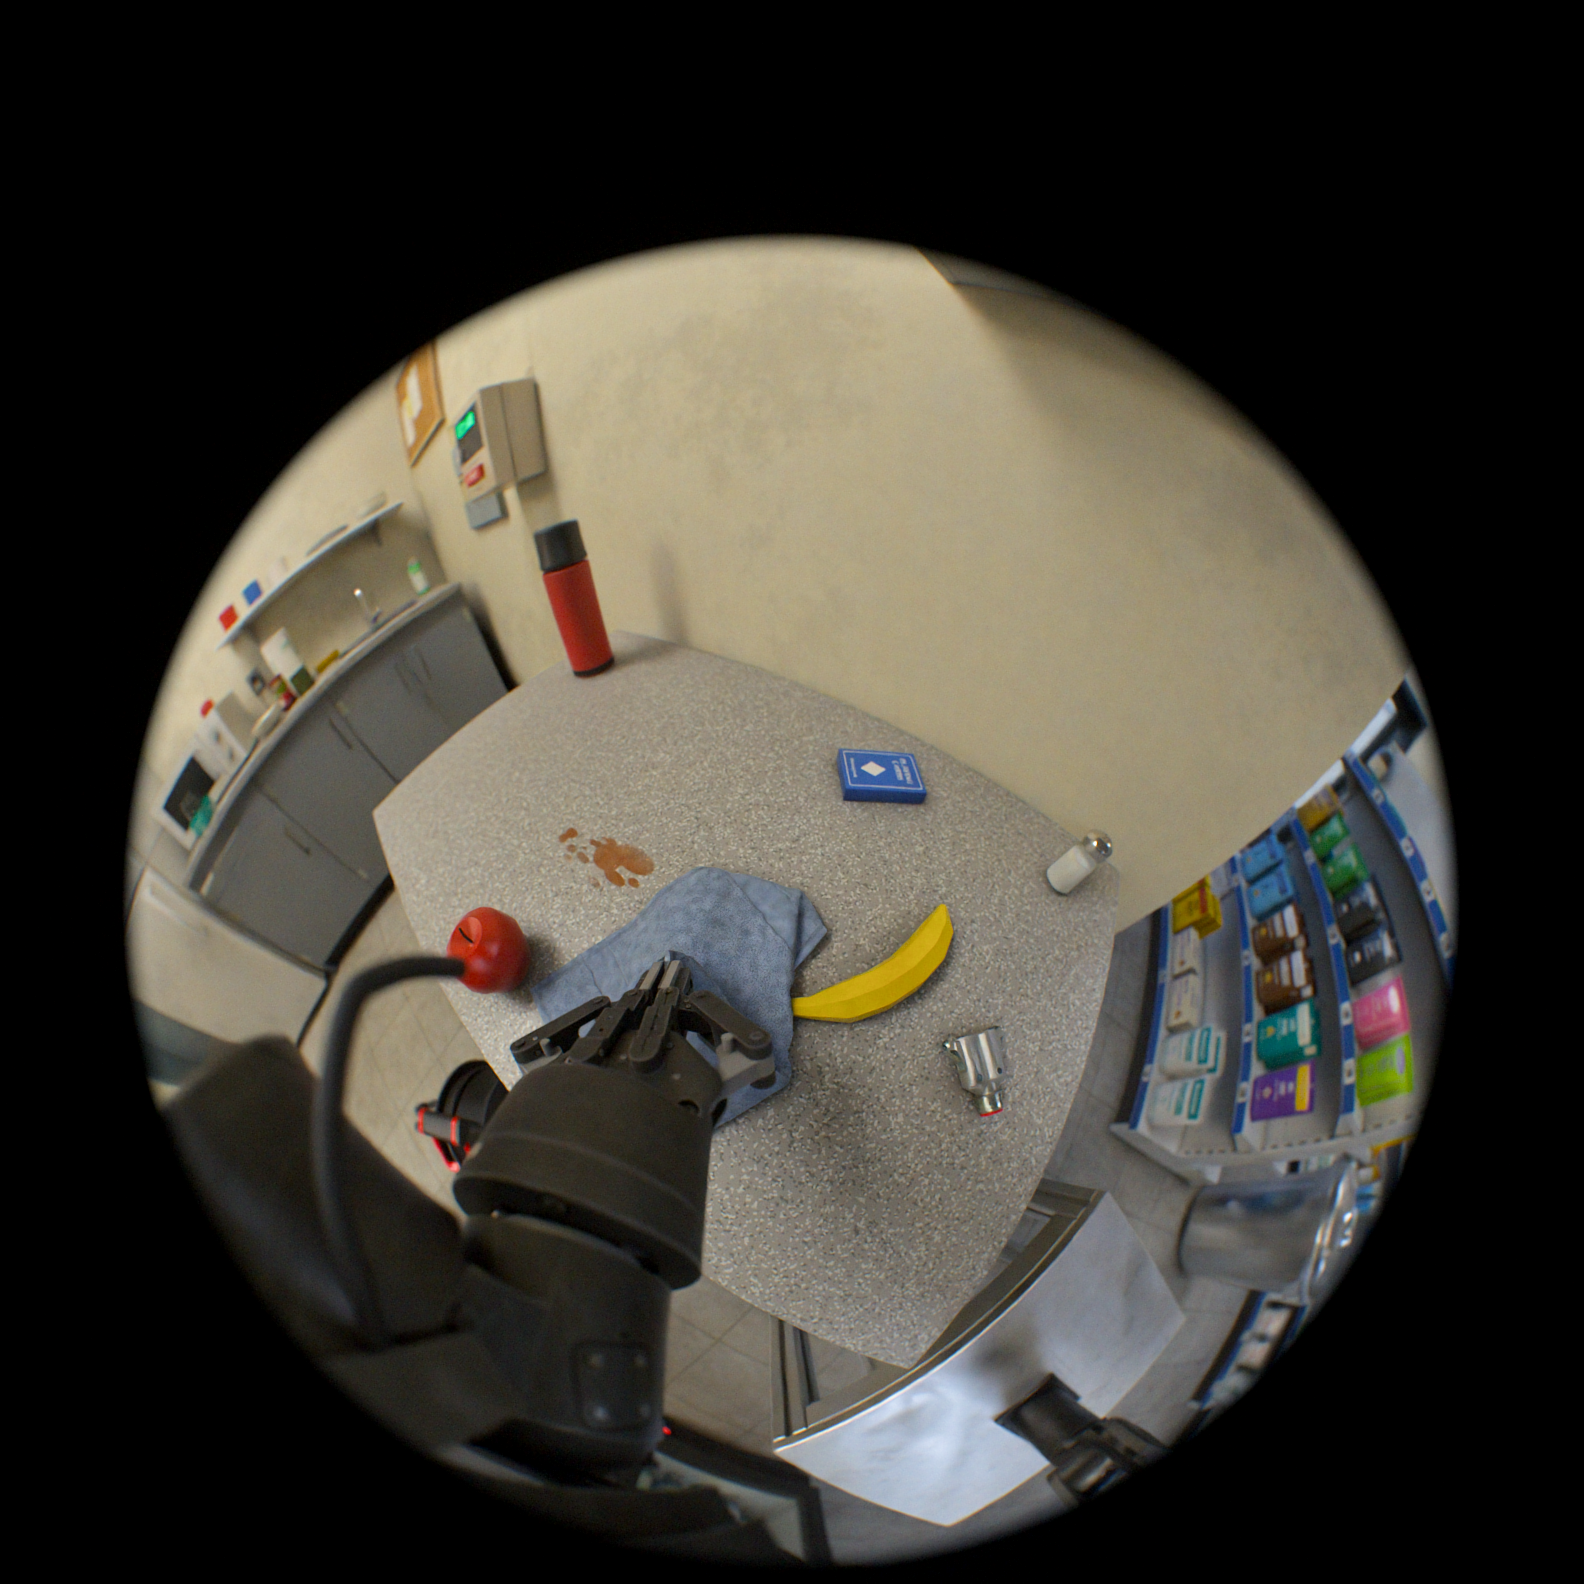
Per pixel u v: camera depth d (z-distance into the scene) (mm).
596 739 423
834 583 354
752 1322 587
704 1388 449
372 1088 712
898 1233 205
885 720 480
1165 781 273
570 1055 121
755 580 402
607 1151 70
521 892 317
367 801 798
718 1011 164
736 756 412
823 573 349
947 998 294
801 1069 264
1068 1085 258
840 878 342
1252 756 172
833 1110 251
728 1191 218
